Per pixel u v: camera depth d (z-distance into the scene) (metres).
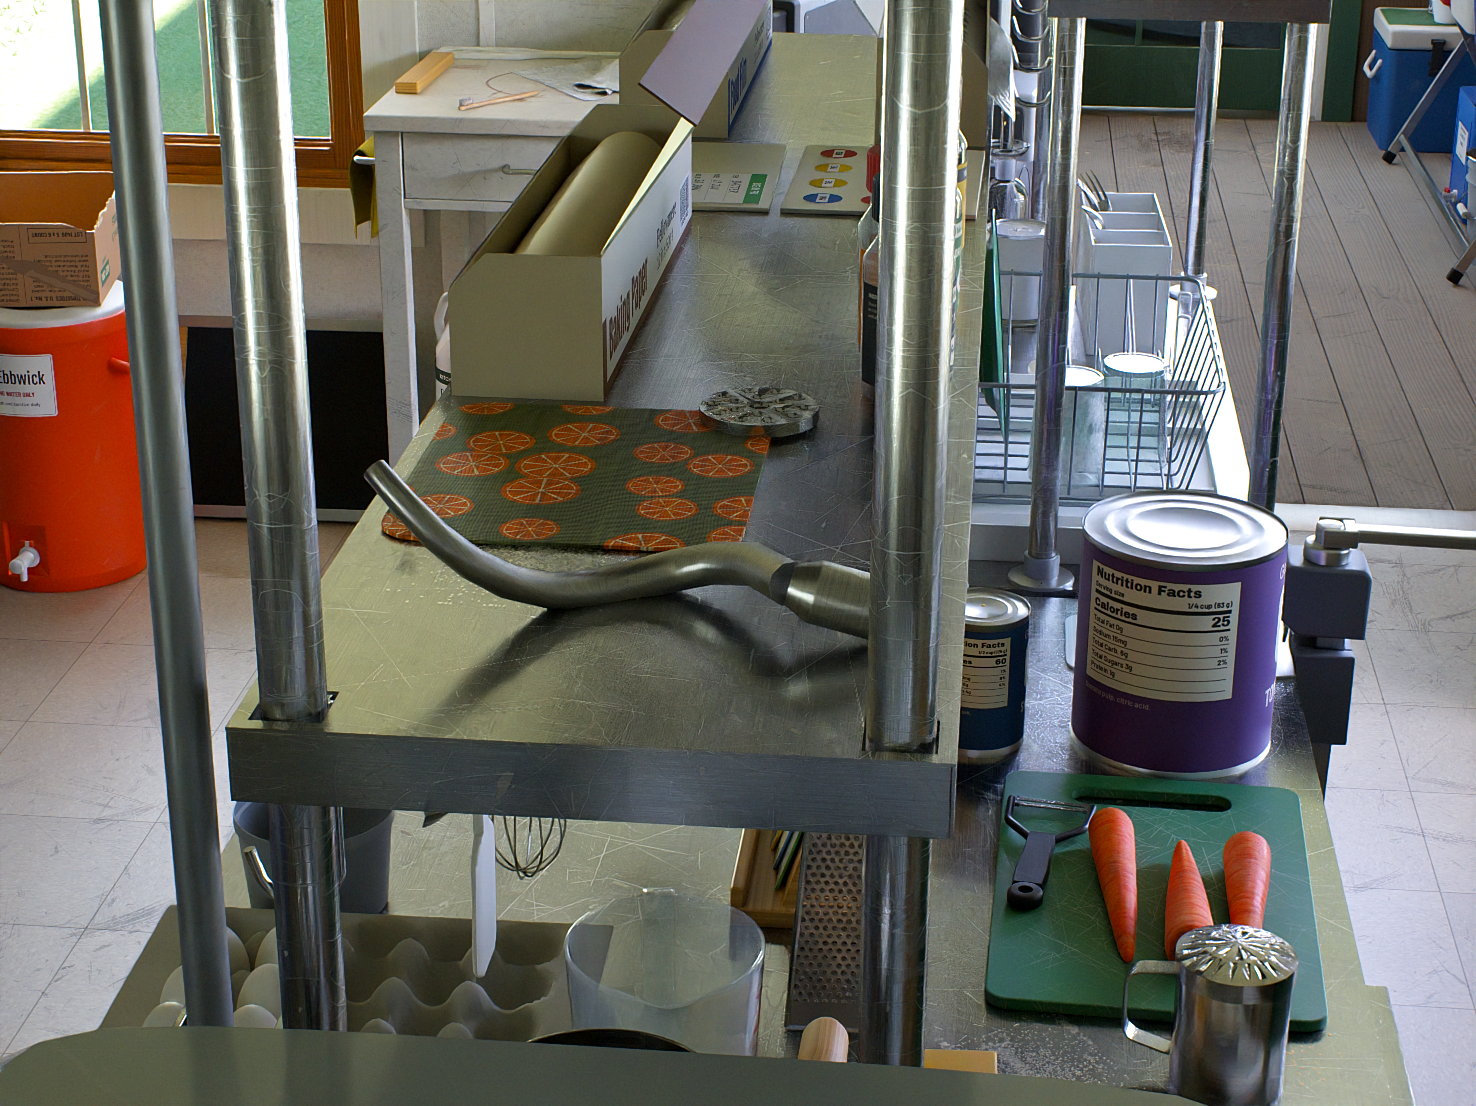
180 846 0.986
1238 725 1.985
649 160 1.501
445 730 0.926
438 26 4.695
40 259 4.418
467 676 0.969
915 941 0.944
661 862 1.867
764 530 1.107
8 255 4.413
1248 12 2.131
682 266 1.486
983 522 2.434
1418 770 3.955
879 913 0.939
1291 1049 1.645
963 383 1.292
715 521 1.110
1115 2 2.139
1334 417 5.475
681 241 1.528
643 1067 0.728
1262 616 1.962
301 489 0.904
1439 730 4.084
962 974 1.727
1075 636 2.233
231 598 4.551
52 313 4.416
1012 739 2.030
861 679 0.968
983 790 1.973
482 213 4.818
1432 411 5.514
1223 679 1.963
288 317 0.880
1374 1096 1.597
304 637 0.924
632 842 1.894
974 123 1.758
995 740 2.021
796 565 0.993
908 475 0.874
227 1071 0.725
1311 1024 1.660
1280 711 2.104
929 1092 0.717
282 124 0.857
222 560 4.713
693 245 1.527
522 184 4.244
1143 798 1.957
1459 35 7.554
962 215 1.480
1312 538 2.172
